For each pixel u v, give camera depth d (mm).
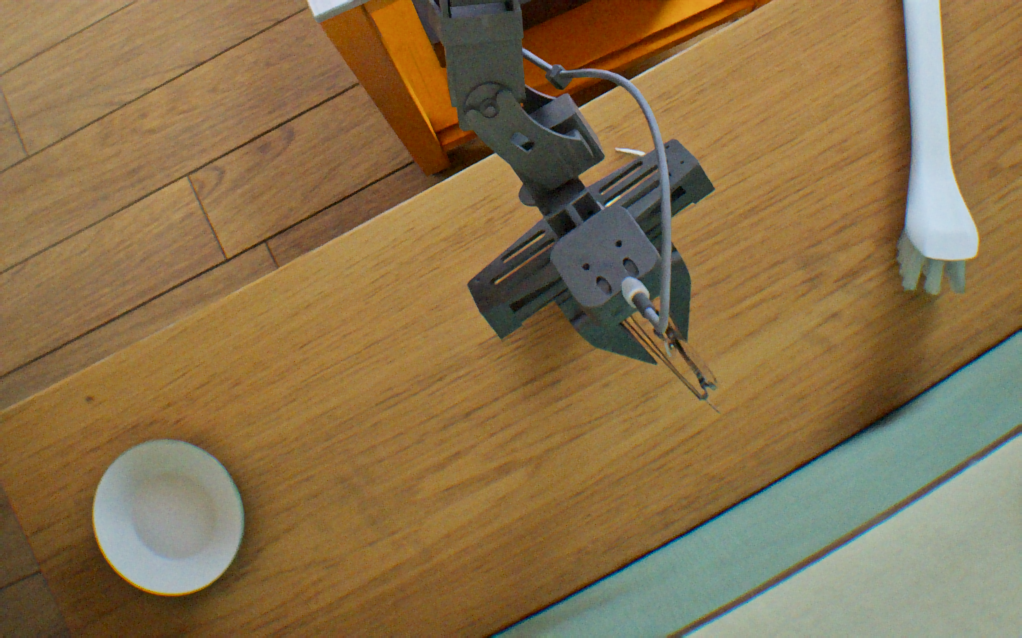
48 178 1635
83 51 1685
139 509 832
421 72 1491
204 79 1662
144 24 1690
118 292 1584
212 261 1590
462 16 661
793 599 492
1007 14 906
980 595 361
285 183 1614
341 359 864
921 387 832
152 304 1577
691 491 822
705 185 725
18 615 1464
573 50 1488
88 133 1650
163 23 1689
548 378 851
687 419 837
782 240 869
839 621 423
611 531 818
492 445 840
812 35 911
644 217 727
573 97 1624
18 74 1681
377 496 834
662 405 841
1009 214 862
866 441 779
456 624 805
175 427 855
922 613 378
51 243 1608
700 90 905
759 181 882
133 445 853
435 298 873
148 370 869
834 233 868
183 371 867
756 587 547
